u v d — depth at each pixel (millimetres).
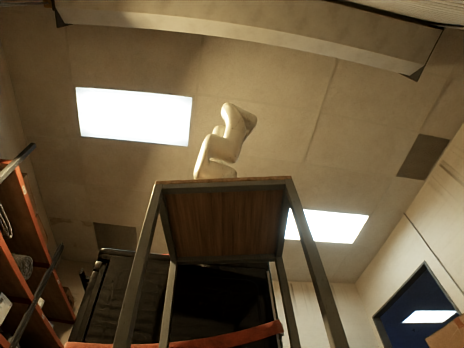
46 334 2723
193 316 883
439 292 4847
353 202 3424
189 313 890
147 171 3147
